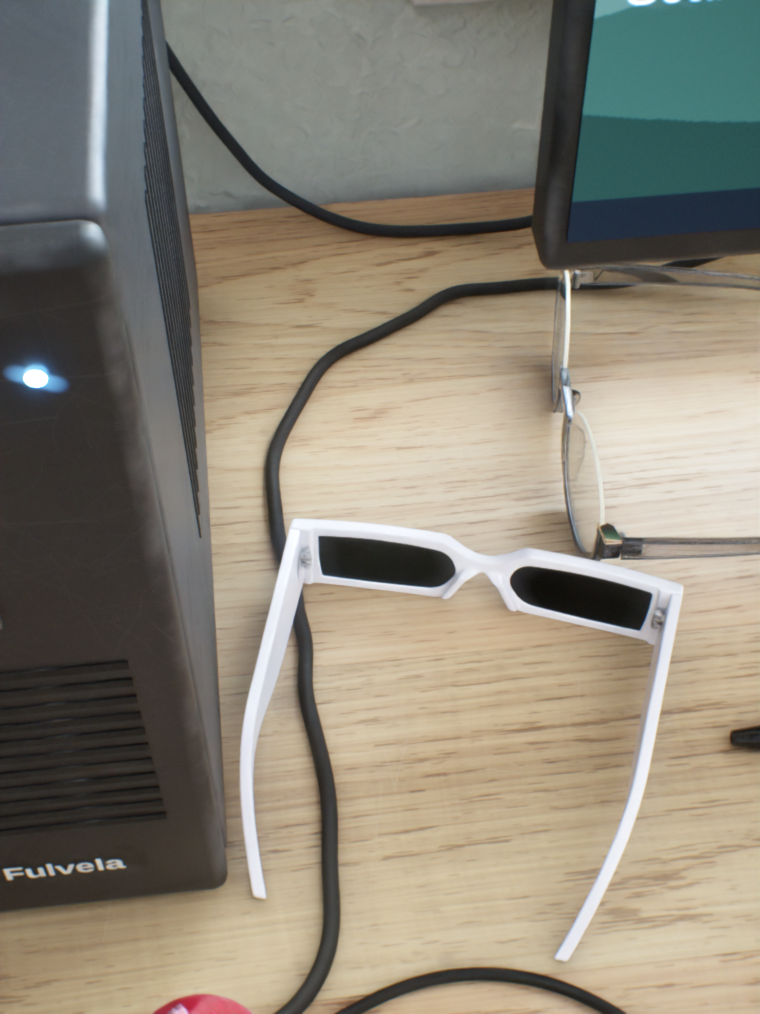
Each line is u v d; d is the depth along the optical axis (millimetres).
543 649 539
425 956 466
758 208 510
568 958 460
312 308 655
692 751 512
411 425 610
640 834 492
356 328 647
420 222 692
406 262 674
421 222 692
